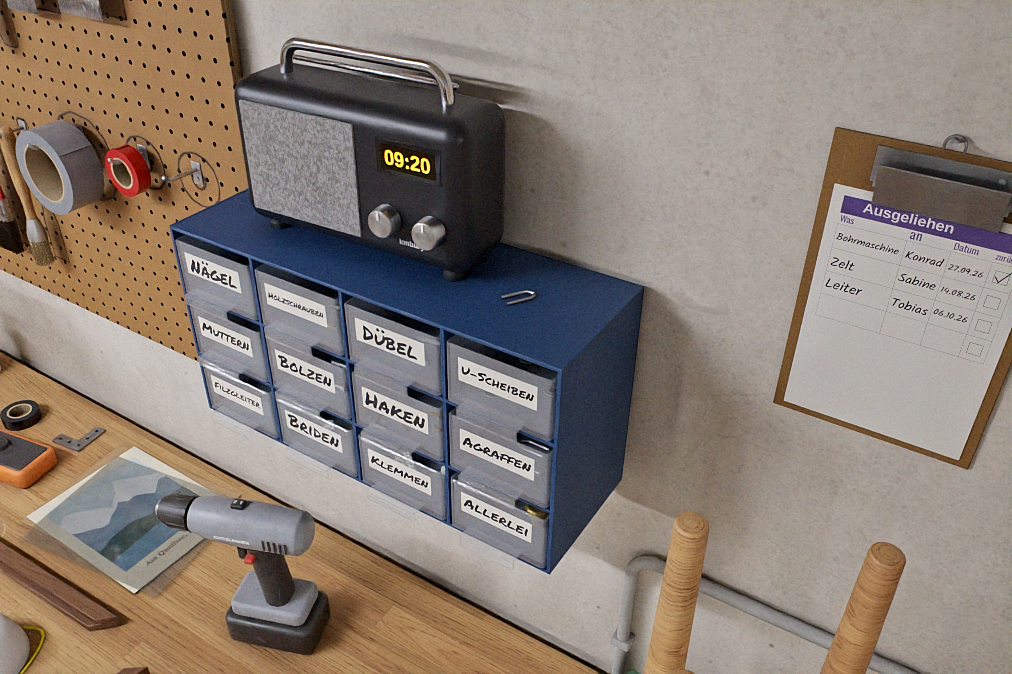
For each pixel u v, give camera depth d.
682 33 0.675
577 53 0.732
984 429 0.692
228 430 1.361
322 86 0.774
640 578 0.999
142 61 1.013
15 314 1.598
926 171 0.619
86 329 1.467
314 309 0.815
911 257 0.655
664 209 0.757
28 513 1.310
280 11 0.891
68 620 1.147
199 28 0.934
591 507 0.861
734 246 0.737
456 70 0.807
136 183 1.071
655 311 0.813
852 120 0.637
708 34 0.665
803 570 0.862
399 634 1.137
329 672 1.088
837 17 0.609
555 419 0.712
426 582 1.210
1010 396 0.668
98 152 1.152
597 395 0.773
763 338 0.764
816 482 0.804
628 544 0.983
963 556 0.756
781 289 0.732
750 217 0.717
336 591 1.195
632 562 0.969
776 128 0.670
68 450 1.430
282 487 1.352
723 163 0.708
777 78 0.652
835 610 0.864
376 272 0.808
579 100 0.752
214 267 0.872
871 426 0.741
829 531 0.822
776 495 0.837
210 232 0.873
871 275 0.678
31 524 1.287
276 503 1.335
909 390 0.706
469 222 0.751
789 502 0.832
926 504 0.752
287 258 0.829
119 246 1.235
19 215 1.357
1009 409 0.673
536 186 0.820
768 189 0.697
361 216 0.793
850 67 0.620
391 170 0.748
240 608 1.091
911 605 0.810
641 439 0.898
